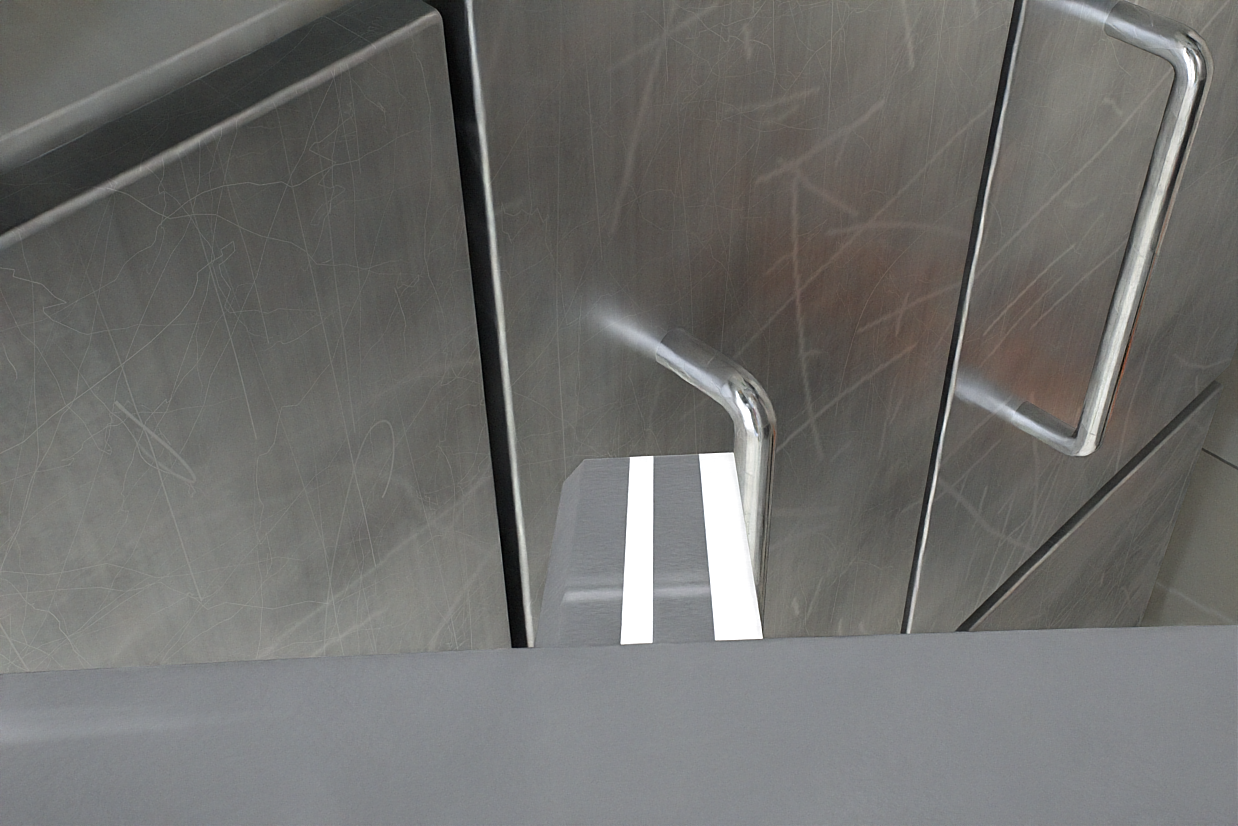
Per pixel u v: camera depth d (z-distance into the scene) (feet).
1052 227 2.008
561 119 1.189
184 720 0.242
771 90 1.380
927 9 1.508
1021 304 2.064
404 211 1.112
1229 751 0.221
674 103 1.284
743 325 1.551
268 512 1.166
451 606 1.414
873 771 0.220
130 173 0.932
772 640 0.253
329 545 1.239
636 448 1.517
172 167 0.948
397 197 1.100
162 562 1.111
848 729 0.229
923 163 1.661
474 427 1.303
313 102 1.002
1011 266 1.975
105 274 0.951
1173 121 1.819
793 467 1.802
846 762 0.222
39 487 0.997
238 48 1.025
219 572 1.160
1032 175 1.882
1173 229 2.349
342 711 0.241
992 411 2.185
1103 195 2.079
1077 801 0.213
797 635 2.068
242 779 0.227
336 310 1.111
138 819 0.220
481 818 0.215
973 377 2.070
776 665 0.246
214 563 1.151
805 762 0.223
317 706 0.243
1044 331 2.175
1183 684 0.236
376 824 0.215
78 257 0.931
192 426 1.066
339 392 1.157
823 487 1.892
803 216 1.531
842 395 1.802
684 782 0.220
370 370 1.170
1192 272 2.520
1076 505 2.707
